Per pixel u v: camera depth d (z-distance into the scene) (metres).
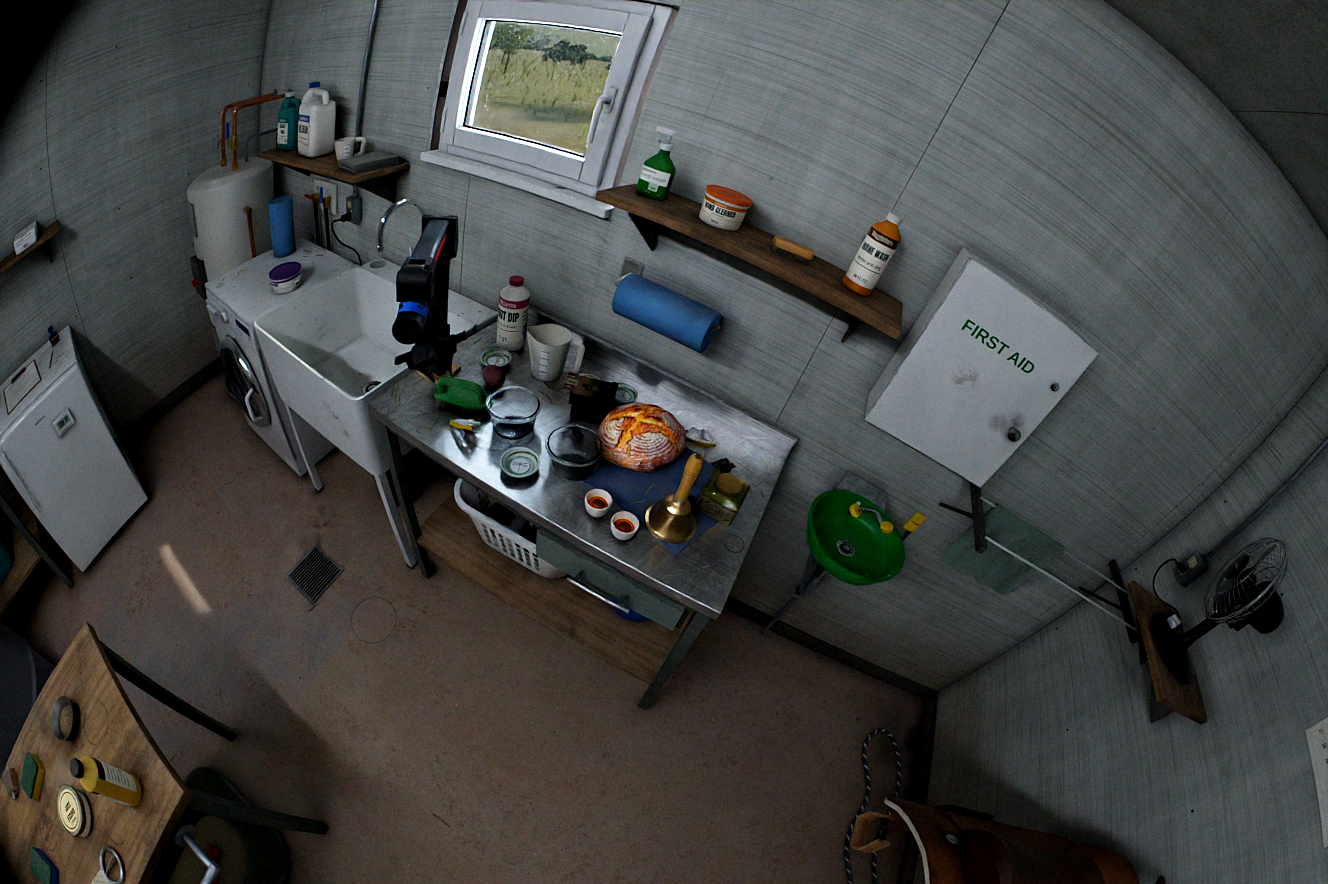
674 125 0.917
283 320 1.053
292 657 1.118
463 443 1.016
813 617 1.913
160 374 1.122
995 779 1.352
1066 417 1.081
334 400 0.982
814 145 0.878
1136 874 0.584
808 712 1.848
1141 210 0.707
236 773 0.745
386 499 1.280
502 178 1.065
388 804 1.005
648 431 1.134
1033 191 0.788
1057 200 0.778
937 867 0.658
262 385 1.178
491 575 1.445
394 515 1.353
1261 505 0.794
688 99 0.867
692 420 1.388
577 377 1.177
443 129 1.008
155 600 0.838
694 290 1.191
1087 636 1.323
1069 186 0.748
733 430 1.413
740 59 0.780
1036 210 0.811
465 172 1.071
